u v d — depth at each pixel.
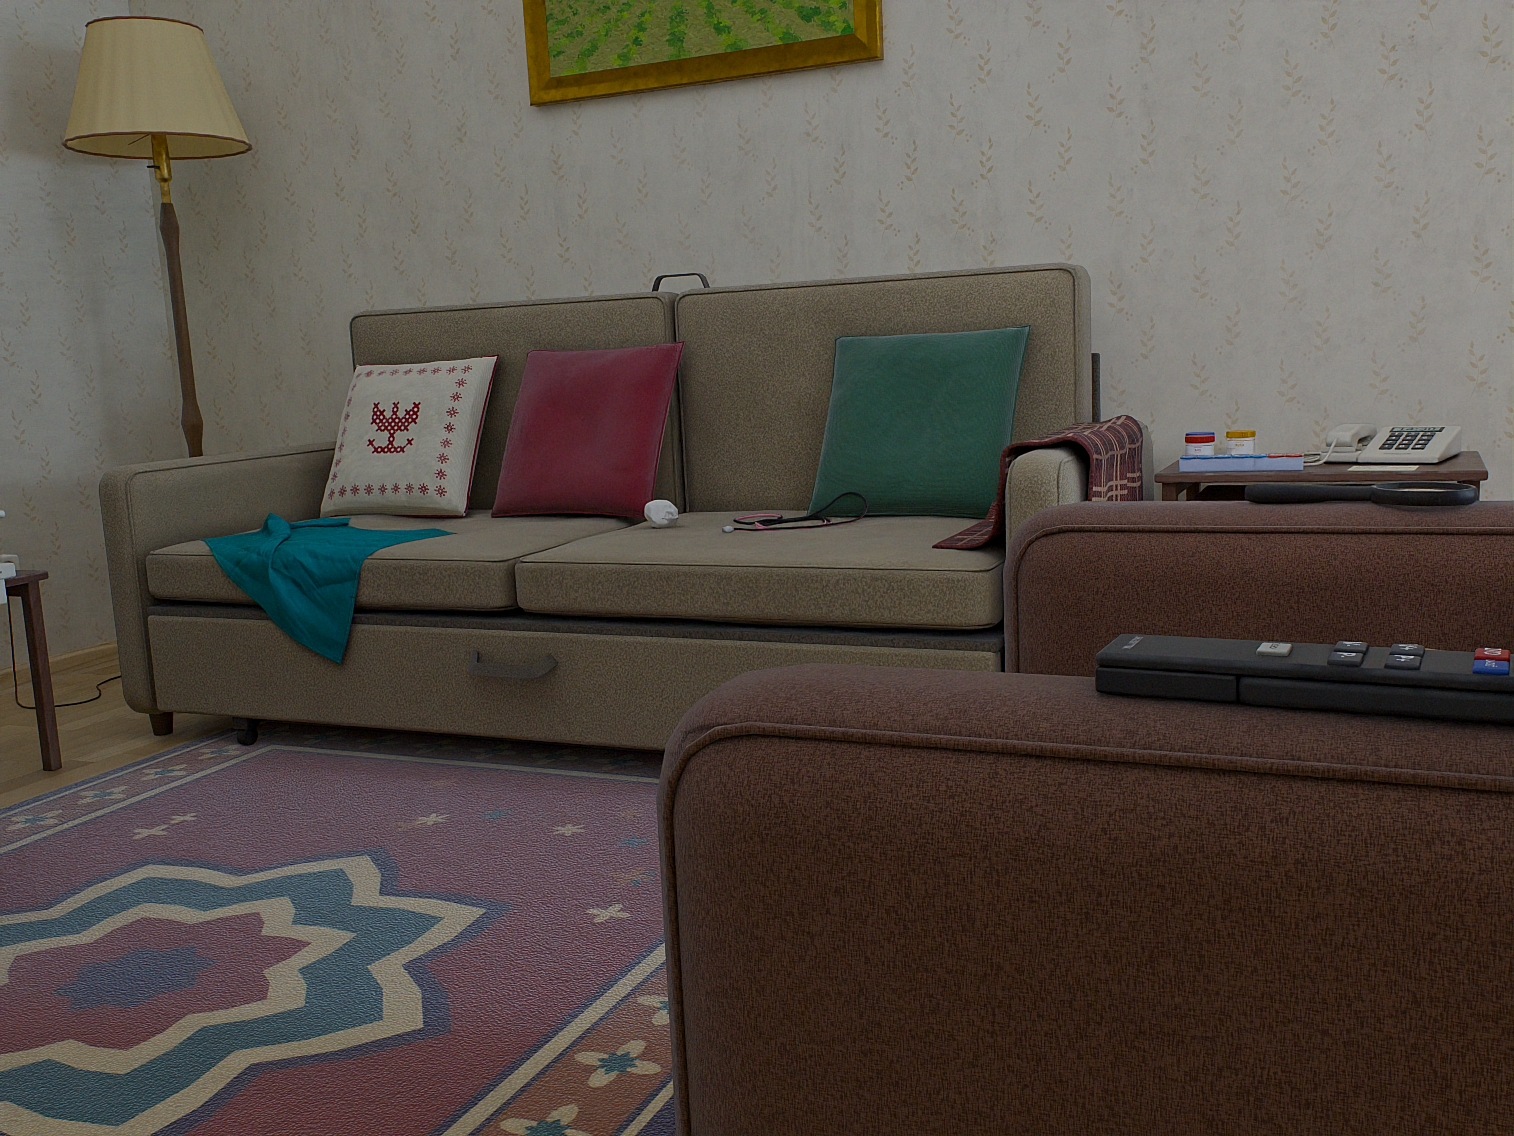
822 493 2.871
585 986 1.773
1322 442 2.897
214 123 3.521
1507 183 2.697
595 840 2.302
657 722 2.552
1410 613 1.216
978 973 0.635
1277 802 0.587
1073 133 3.000
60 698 3.569
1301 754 0.591
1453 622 1.202
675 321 3.219
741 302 3.127
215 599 2.950
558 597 2.593
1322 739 0.591
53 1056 1.671
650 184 3.420
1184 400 2.993
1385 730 0.587
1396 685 0.590
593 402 3.149
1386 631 1.225
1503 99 2.679
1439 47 2.707
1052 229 3.049
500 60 3.534
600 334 3.283
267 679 2.920
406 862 2.247
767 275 3.334
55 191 3.779
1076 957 0.619
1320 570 1.243
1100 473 2.335
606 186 3.469
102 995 1.827
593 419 3.145
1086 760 0.624
